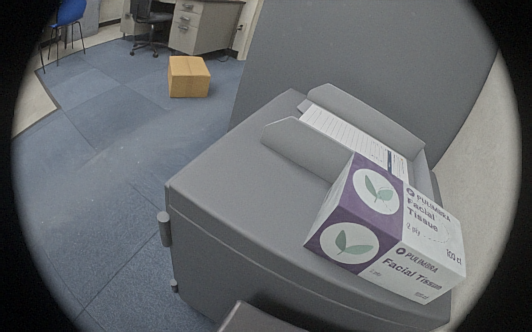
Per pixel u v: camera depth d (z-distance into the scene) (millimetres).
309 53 593
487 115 352
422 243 205
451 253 202
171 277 760
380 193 250
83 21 2126
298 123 352
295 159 385
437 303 227
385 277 233
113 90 1540
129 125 1310
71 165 928
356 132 529
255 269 296
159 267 772
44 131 983
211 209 274
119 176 1016
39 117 1037
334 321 299
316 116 522
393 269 222
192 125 1497
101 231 772
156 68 2001
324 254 259
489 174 294
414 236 210
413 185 441
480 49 343
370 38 499
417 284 214
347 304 257
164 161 1195
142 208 942
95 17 2297
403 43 463
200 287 460
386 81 536
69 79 1480
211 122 1582
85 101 1337
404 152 524
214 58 2556
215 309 527
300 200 328
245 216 281
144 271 733
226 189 304
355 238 227
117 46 2258
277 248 259
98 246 717
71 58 1785
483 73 369
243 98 754
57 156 918
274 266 271
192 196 279
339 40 539
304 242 273
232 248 295
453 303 224
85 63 1764
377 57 516
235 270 324
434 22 388
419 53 454
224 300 439
